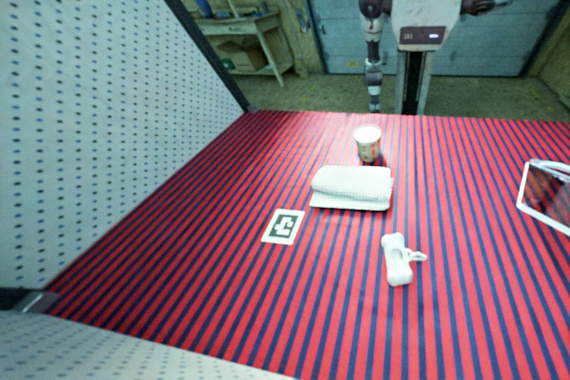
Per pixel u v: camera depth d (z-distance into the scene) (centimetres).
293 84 277.9
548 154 53.6
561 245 36.4
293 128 69.0
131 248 40.1
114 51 42.3
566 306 30.0
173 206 47.2
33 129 33.6
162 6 50.1
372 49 82.4
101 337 27.6
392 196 46.2
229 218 44.0
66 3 36.0
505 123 65.0
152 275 36.1
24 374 17.1
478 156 54.4
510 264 34.6
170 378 20.6
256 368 26.8
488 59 245.4
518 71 250.6
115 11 42.1
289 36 268.4
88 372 19.0
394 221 41.6
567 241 36.9
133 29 45.1
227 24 216.9
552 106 203.1
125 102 44.6
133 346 26.7
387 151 57.8
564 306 30.0
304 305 31.7
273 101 242.5
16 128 32.1
